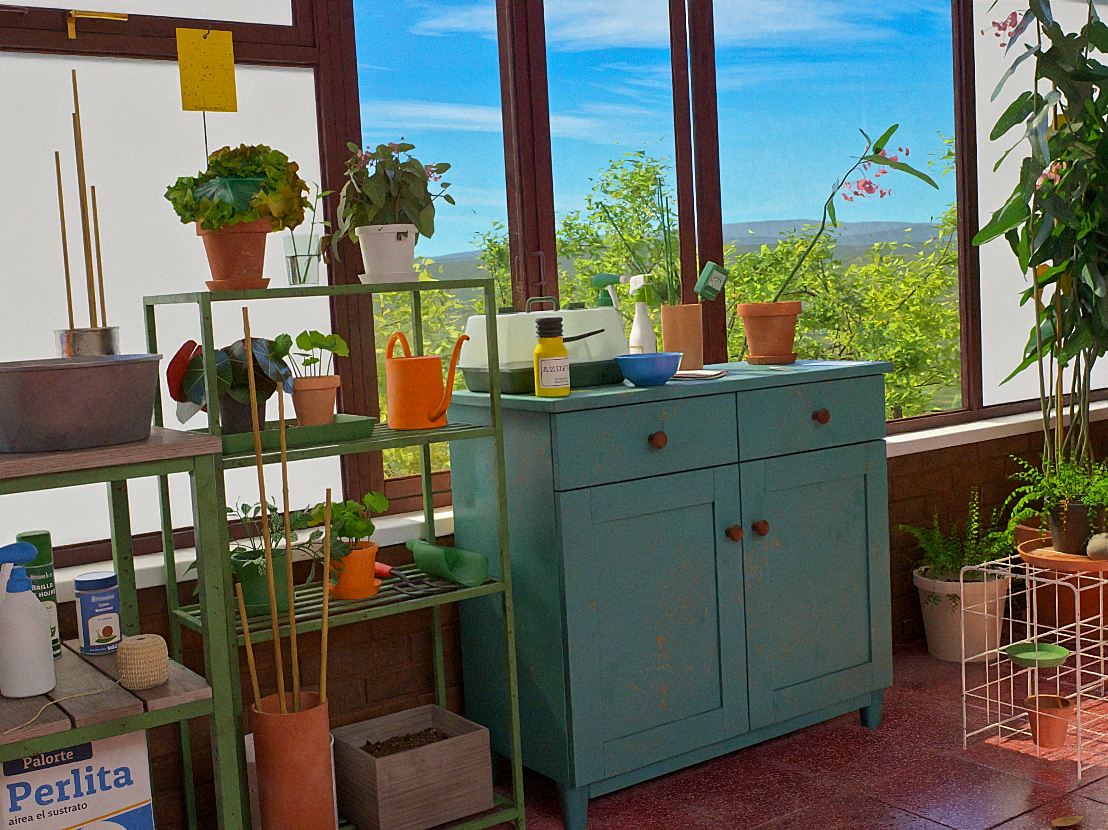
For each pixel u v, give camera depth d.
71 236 2.465
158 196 2.557
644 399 2.535
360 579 2.437
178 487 2.607
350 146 2.451
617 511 2.528
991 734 2.953
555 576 2.483
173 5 2.560
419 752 2.458
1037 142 3.466
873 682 2.981
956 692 3.260
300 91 2.719
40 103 2.422
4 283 2.400
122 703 1.927
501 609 2.653
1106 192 3.600
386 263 2.473
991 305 4.082
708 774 2.807
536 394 2.496
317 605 2.398
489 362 2.473
